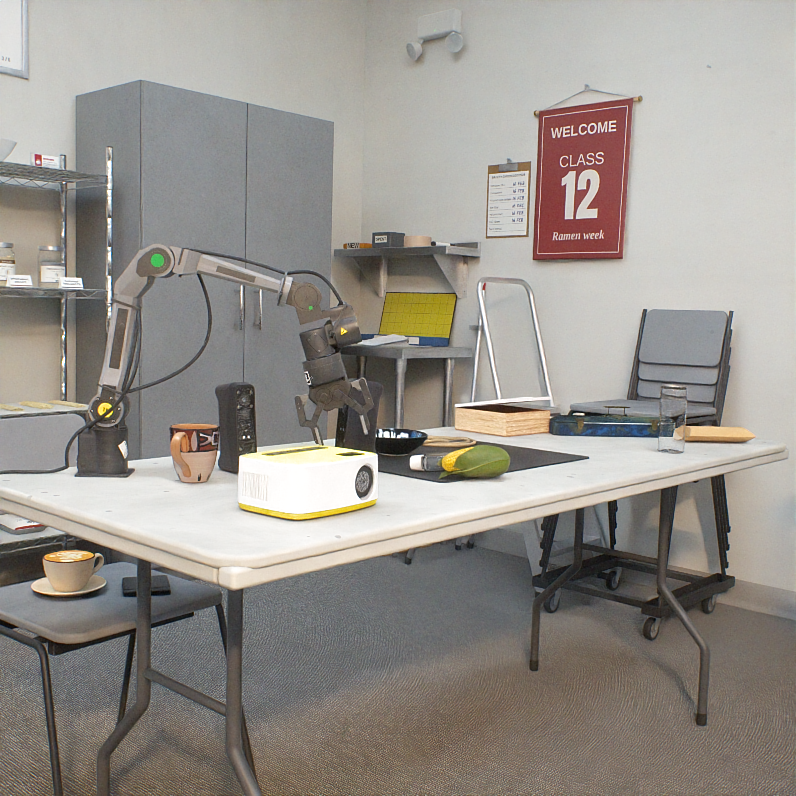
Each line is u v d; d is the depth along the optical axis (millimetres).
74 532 1502
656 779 2245
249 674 2817
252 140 3739
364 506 1552
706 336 3558
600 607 3558
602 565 3688
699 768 2306
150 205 3435
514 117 4207
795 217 3417
